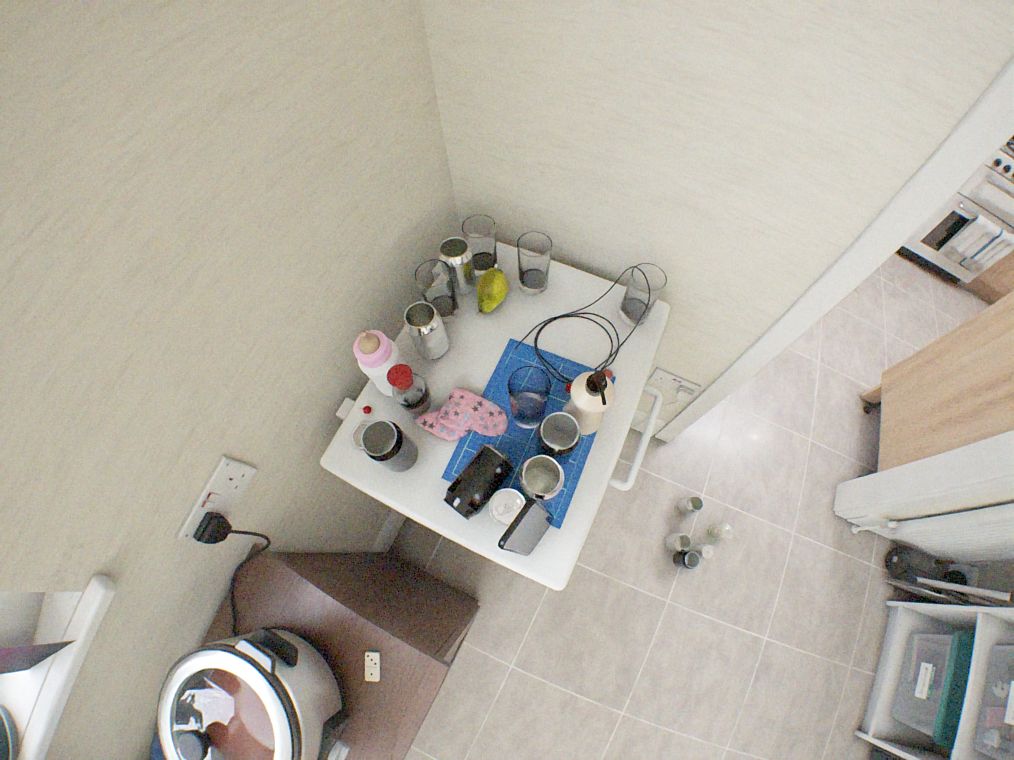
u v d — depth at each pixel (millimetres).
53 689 276
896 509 1105
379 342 583
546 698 1163
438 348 702
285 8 311
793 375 1641
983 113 264
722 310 800
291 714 381
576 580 1327
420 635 683
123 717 406
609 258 828
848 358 1677
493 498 523
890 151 375
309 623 569
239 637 461
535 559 594
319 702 443
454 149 732
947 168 337
